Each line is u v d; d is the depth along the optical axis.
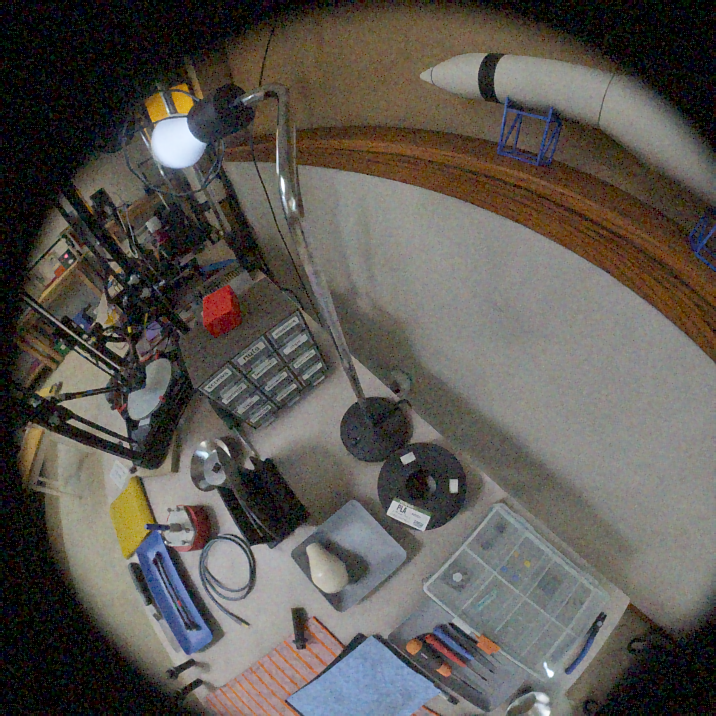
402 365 0.875
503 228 0.283
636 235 0.150
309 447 0.438
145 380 0.413
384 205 0.405
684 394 0.207
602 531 0.540
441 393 0.787
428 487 0.400
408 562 0.340
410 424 0.456
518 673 0.223
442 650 0.254
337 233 0.589
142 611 0.662
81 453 1.101
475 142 0.275
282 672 0.231
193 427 0.457
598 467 0.422
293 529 0.360
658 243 0.138
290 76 0.382
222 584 0.306
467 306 0.444
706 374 0.171
